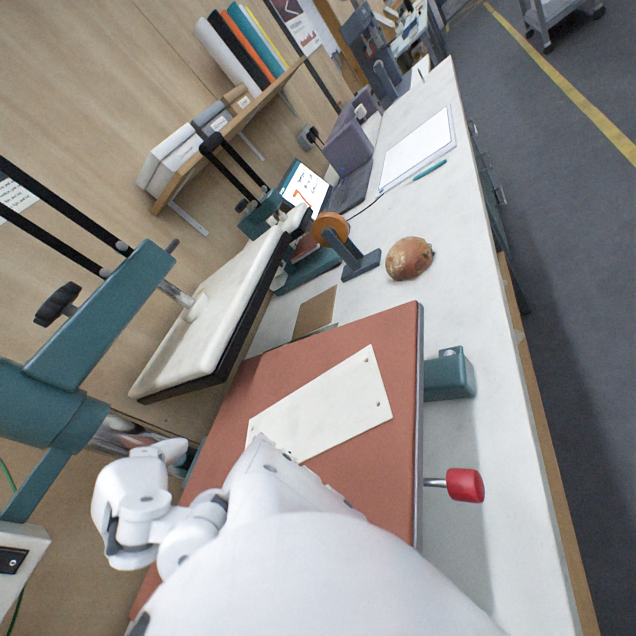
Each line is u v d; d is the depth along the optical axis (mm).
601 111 1673
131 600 591
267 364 490
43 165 684
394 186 923
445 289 520
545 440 660
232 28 1191
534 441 310
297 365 425
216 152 1039
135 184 837
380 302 627
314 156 1668
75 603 534
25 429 383
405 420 255
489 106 2635
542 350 1149
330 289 819
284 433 351
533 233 1502
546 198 1577
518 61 2764
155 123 943
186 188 963
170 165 751
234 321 486
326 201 1263
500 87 2705
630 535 750
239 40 1165
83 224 470
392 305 594
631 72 1690
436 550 309
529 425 318
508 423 332
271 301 1084
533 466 295
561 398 1017
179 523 86
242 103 1039
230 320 481
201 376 452
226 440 438
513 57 2890
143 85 949
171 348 617
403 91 1876
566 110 1885
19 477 526
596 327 1070
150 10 1059
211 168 1067
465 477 220
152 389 566
